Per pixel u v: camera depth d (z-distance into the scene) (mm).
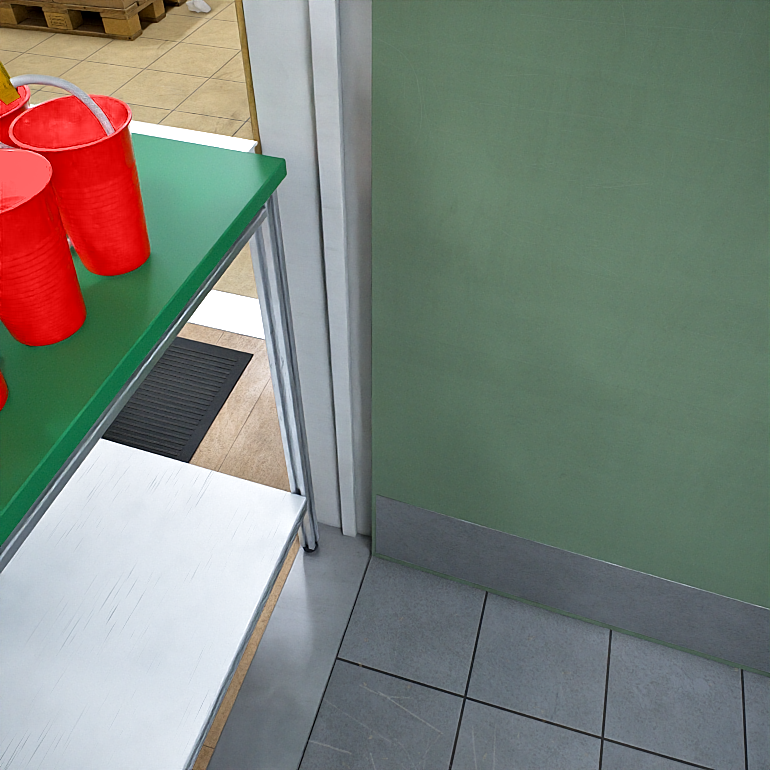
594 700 1190
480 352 851
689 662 1238
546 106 601
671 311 714
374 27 599
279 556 1127
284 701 1179
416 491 1137
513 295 769
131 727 939
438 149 666
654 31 529
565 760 1123
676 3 509
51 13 3176
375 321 873
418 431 1014
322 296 931
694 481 895
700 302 695
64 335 537
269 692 1189
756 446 813
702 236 641
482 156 657
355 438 1159
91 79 2886
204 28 3299
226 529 1158
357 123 723
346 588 1326
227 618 1051
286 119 744
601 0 525
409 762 1118
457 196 698
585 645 1258
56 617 1045
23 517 477
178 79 2893
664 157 599
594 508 1010
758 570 990
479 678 1214
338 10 637
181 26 3315
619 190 636
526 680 1213
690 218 632
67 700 961
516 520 1102
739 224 620
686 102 559
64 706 956
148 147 755
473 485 1070
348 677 1211
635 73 556
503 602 1314
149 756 915
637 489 946
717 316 700
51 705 956
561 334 787
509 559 1199
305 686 1197
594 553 1099
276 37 678
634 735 1151
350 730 1150
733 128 562
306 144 761
